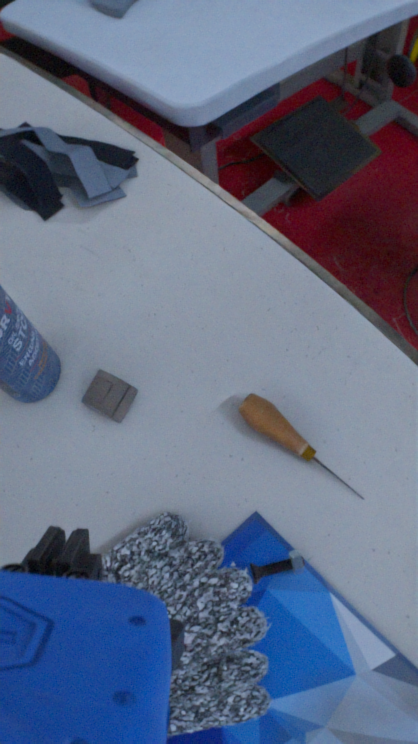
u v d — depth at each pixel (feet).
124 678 0.370
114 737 0.301
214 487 1.353
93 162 1.635
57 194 1.672
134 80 1.939
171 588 1.178
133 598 0.497
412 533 1.277
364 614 1.218
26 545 1.328
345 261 4.402
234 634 1.116
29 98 1.914
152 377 1.461
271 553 1.280
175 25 2.080
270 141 4.334
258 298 1.519
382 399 1.400
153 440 1.403
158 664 0.405
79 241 1.628
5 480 1.390
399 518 1.293
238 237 1.592
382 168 4.738
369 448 1.359
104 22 2.141
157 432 1.410
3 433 1.435
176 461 1.381
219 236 1.598
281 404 1.414
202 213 1.631
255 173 4.774
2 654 0.374
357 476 1.337
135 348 1.492
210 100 1.869
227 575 1.175
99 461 1.393
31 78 1.967
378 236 4.471
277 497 1.335
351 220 4.541
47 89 1.924
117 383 1.414
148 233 1.618
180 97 1.877
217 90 1.880
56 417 1.441
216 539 1.263
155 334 1.502
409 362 1.429
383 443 1.361
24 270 1.608
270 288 1.528
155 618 0.469
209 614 1.141
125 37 2.070
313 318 1.489
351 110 5.036
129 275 1.572
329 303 1.502
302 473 1.350
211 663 1.159
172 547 1.309
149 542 1.259
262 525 1.304
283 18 2.064
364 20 2.054
